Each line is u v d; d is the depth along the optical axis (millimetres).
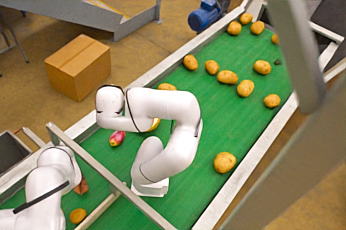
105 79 2647
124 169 1187
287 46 216
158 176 818
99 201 1090
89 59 2341
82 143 1239
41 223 569
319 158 244
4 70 2564
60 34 2972
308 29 211
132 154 1236
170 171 781
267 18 2079
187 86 1537
